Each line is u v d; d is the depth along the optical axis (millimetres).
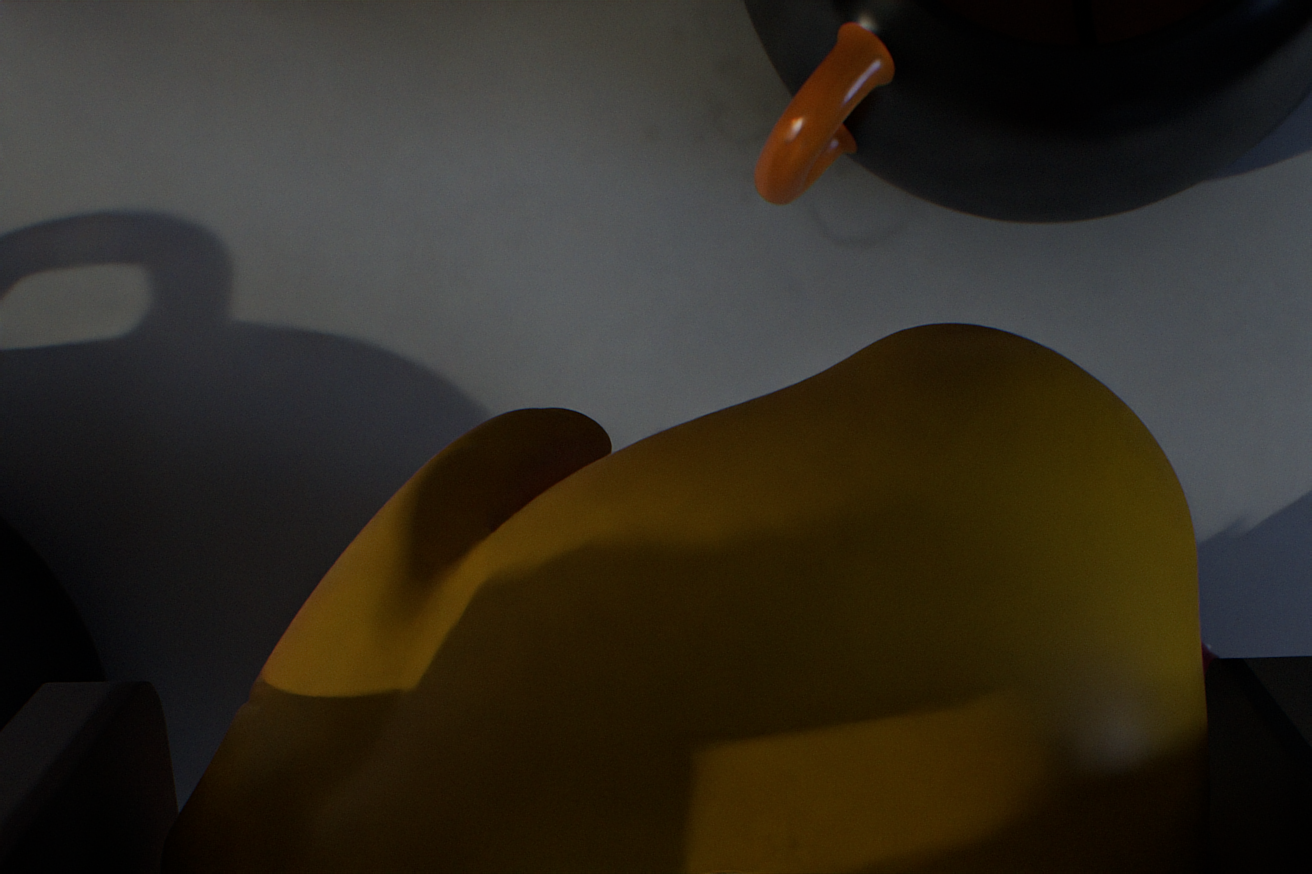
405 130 398
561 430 145
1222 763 146
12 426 412
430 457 409
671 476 123
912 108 346
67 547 416
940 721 121
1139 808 126
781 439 124
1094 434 127
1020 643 122
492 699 123
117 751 139
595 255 401
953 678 121
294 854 130
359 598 130
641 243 400
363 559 132
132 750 143
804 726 121
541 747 122
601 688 121
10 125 402
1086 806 124
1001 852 124
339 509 412
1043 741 122
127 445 412
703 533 121
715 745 121
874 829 123
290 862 130
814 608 120
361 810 127
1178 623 129
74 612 403
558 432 144
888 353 130
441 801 124
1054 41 379
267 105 399
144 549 415
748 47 393
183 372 409
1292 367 399
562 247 401
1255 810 138
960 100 339
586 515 124
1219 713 147
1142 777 126
